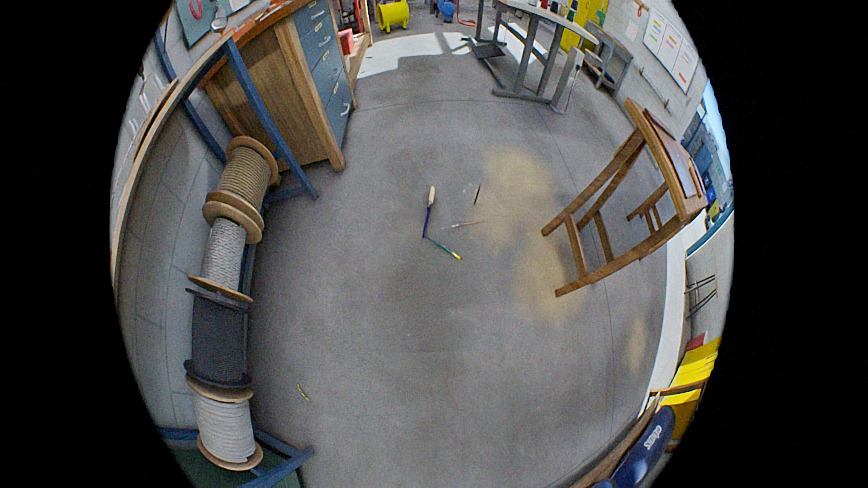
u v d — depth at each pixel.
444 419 0.656
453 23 2.320
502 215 1.004
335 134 1.020
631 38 0.845
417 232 0.984
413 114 1.331
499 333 0.787
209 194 0.461
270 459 0.404
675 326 0.509
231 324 0.446
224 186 0.524
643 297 0.724
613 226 0.948
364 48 1.661
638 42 0.745
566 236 0.943
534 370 0.704
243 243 0.621
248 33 0.346
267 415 0.599
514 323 0.798
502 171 1.115
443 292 0.871
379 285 0.891
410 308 0.849
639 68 0.943
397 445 0.609
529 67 1.727
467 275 0.895
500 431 0.609
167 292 0.255
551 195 1.046
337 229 1.006
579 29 0.693
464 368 0.741
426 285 0.886
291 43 0.486
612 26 1.103
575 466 0.414
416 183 1.094
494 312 0.825
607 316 0.740
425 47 1.854
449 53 1.772
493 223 0.989
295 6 0.383
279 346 0.765
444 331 0.806
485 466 0.539
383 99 1.428
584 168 1.136
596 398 0.570
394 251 0.951
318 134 0.902
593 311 0.767
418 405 0.685
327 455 0.560
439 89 1.458
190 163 0.423
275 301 0.856
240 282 0.798
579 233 0.945
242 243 0.604
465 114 1.321
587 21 1.328
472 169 1.122
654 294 0.705
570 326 0.759
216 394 0.263
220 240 0.490
